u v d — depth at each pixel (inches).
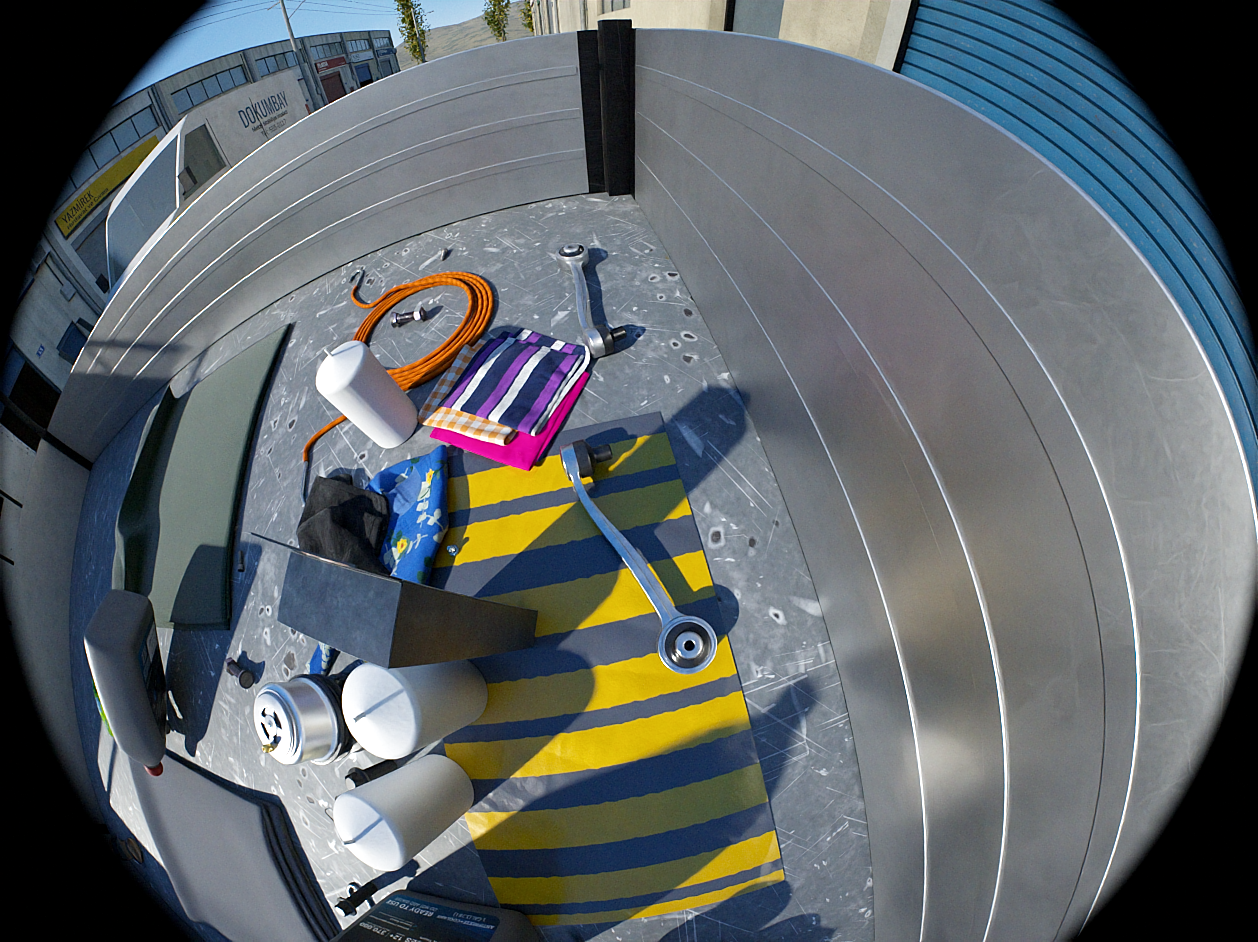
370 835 5.13
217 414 16.80
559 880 8.39
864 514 9.31
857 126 4.81
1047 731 2.88
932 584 6.82
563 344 17.67
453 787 8.93
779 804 9.70
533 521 14.14
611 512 14.29
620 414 16.11
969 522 5.59
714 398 16.46
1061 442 3.19
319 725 7.60
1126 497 2.00
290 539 13.65
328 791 8.98
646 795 10.07
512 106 16.40
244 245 15.67
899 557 8.00
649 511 14.30
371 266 22.38
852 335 8.04
